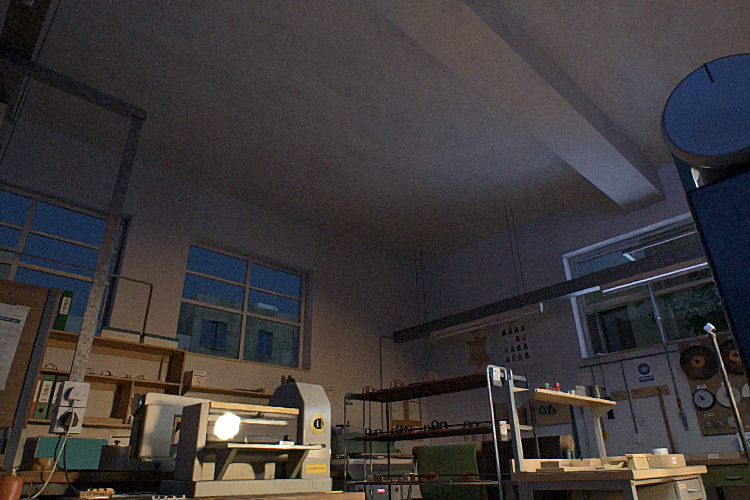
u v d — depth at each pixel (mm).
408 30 3051
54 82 2080
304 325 5867
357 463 4485
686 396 4416
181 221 5025
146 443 2192
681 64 3830
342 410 5643
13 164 4100
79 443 3621
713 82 439
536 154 4922
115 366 4141
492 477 3185
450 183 5394
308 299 5961
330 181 5314
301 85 3988
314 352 5643
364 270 6681
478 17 2969
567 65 3833
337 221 6160
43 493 1654
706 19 3436
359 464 4488
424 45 3162
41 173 4234
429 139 4672
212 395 4644
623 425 4746
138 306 4442
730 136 415
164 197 4981
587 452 4926
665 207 5029
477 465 3394
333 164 5022
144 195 4837
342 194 5566
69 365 3905
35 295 1820
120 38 3508
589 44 3642
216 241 5264
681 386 4469
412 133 4585
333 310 6056
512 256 6294
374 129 4521
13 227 4104
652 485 2418
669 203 5010
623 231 5294
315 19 3404
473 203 5807
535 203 5832
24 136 4233
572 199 5760
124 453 1910
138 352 4294
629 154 4519
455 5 2889
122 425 3774
